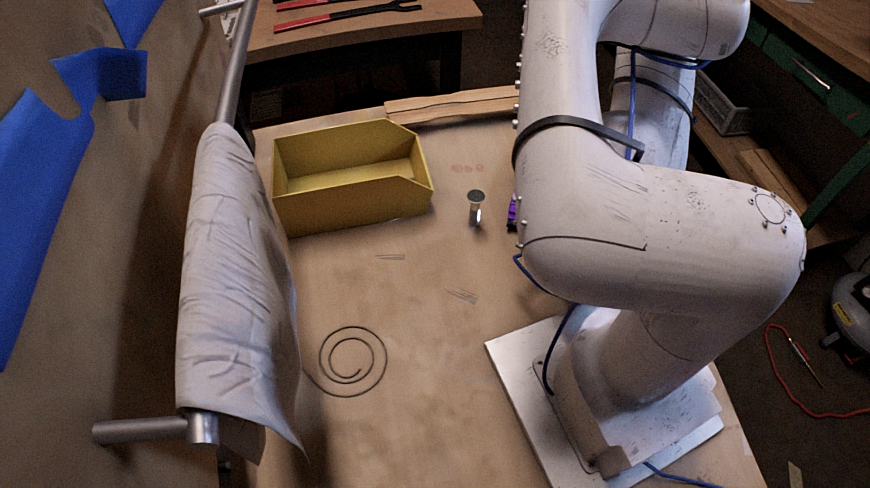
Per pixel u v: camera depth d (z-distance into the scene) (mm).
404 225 563
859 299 1227
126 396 206
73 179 188
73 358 167
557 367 432
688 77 357
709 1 257
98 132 217
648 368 297
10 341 133
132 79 222
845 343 1363
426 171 561
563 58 230
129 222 250
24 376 137
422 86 2214
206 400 177
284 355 269
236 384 194
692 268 199
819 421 1201
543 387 430
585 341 382
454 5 1000
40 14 171
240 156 284
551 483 378
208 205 240
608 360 343
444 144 647
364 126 568
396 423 423
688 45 287
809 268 1571
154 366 249
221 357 195
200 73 421
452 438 414
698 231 197
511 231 557
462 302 501
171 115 338
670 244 198
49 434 142
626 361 316
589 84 229
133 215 257
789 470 1118
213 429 177
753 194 205
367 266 528
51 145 171
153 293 269
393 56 1116
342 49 1001
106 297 209
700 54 295
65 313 168
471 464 399
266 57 929
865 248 1495
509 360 451
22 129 153
